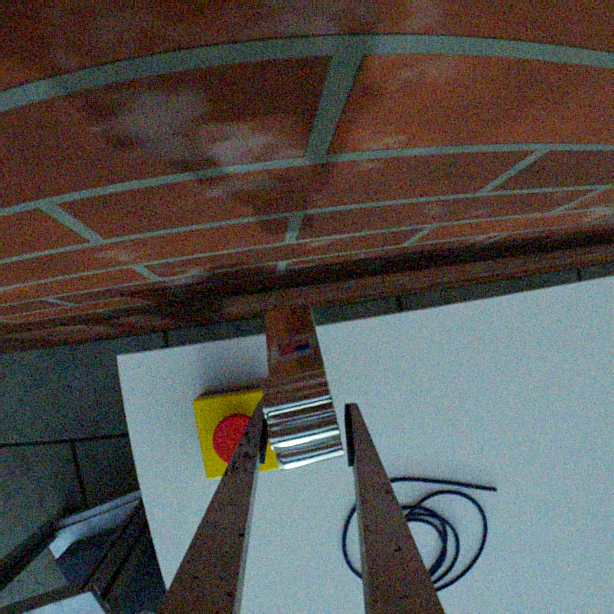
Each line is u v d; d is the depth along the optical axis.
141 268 0.324
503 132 0.169
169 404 0.404
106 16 0.074
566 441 0.445
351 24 0.093
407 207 0.274
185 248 0.288
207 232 0.258
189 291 0.488
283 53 0.102
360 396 0.425
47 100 0.097
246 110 0.127
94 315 0.561
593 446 0.448
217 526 0.124
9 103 0.092
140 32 0.083
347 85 0.122
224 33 0.090
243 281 0.480
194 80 0.106
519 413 0.441
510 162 0.209
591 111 0.151
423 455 0.425
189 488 0.397
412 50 0.107
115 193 0.171
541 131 0.171
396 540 0.121
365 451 0.160
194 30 0.086
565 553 0.431
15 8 0.064
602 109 0.150
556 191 0.279
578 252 0.763
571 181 0.256
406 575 0.108
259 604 0.391
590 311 0.464
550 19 0.093
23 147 0.116
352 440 0.167
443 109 0.144
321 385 0.167
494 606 0.416
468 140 0.175
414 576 0.108
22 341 0.778
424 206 0.277
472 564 0.415
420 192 0.244
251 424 0.173
